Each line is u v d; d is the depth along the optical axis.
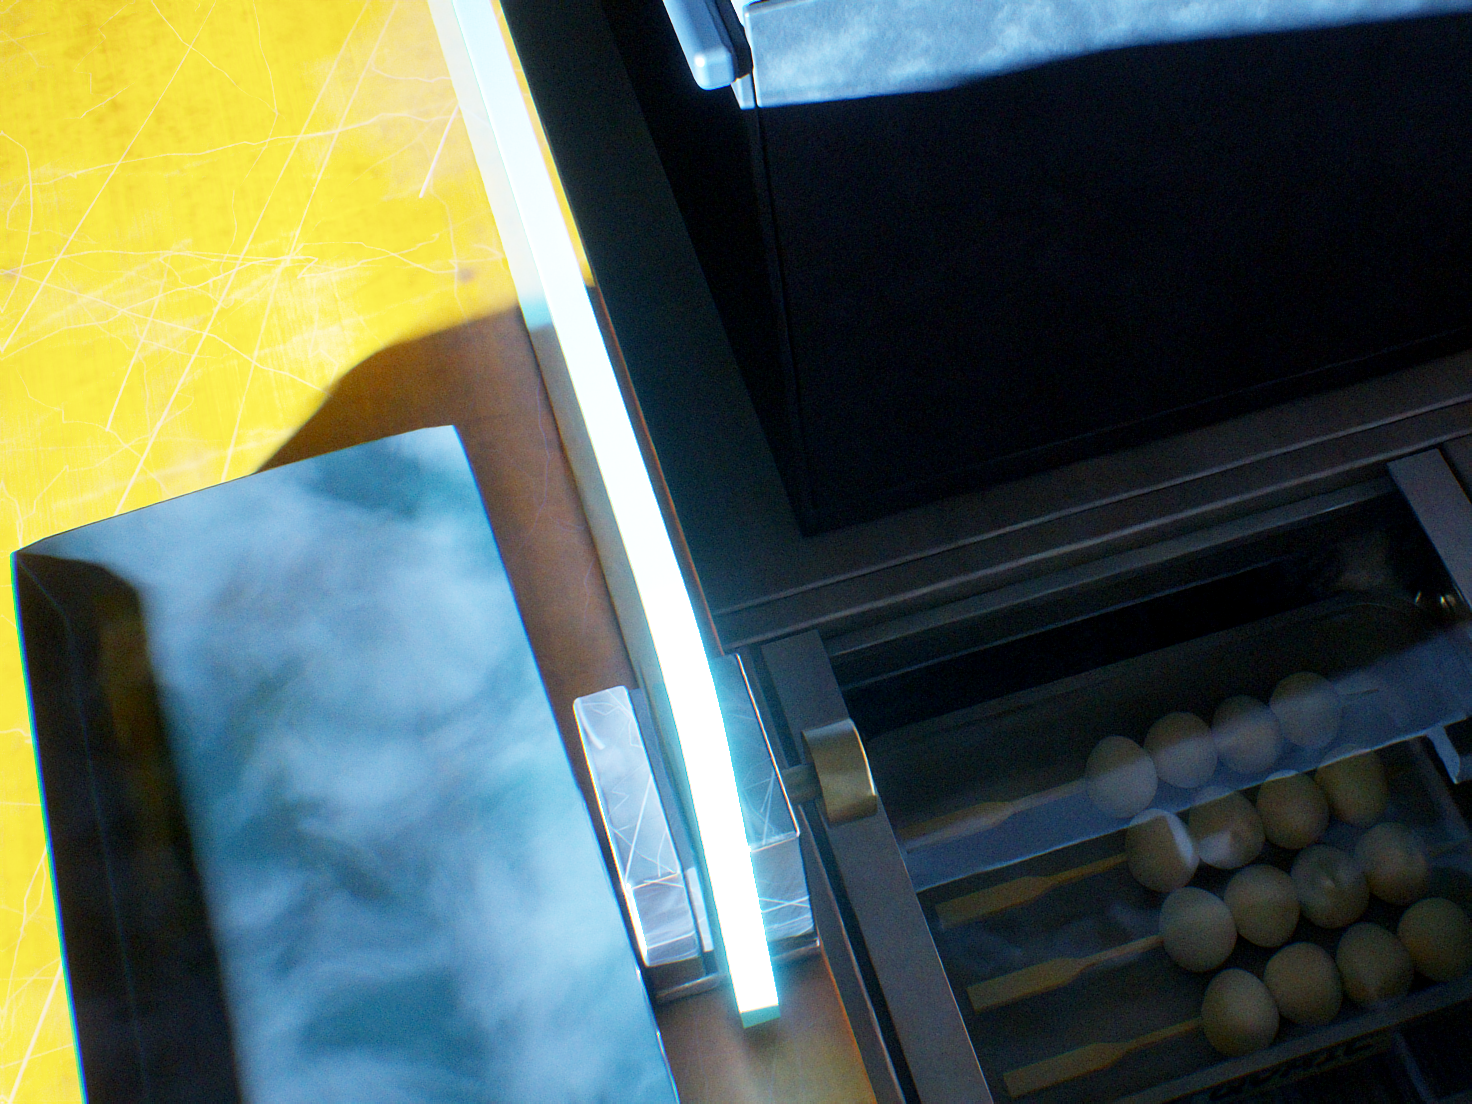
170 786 0.594
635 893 0.534
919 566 0.910
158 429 0.683
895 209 0.823
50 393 0.692
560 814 0.582
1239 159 0.858
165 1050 0.550
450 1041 0.550
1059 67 0.804
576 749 0.612
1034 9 0.784
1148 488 0.931
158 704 0.610
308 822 0.587
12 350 0.703
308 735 0.602
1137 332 0.900
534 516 0.659
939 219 0.832
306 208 0.736
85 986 0.556
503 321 0.705
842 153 0.799
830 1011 0.565
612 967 0.556
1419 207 0.904
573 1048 0.547
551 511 0.660
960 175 0.822
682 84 0.903
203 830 0.586
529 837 0.581
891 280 0.844
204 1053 0.549
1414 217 0.906
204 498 0.645
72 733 0.602
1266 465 0.936
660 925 0.545
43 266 0.724
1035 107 0.812
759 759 0.551
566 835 0.579
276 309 0.710
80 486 0.670
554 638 0.633
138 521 0.641
